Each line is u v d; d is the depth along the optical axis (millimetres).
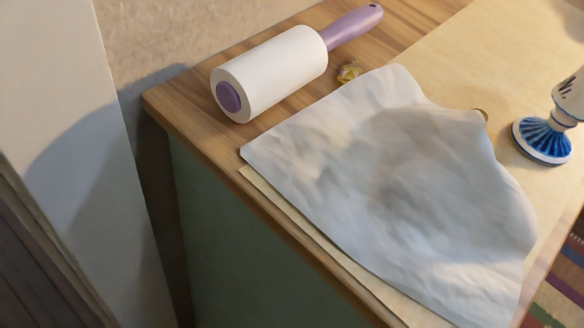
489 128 401
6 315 1065
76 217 381
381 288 286
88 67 285
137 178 414
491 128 402
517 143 388
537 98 441
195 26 366
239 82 319
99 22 292
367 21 422
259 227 366
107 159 362
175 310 854
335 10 486
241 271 475
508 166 375
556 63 487
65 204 358
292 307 420
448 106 411
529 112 425
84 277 499
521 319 291
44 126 289
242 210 372
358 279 287
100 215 407
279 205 313
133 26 316
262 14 428
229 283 542
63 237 386
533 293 305
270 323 509
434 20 507
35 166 306
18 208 401
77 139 320
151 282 612
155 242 537
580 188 375
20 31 235
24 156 293
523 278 308
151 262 567
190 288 753
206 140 342
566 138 387
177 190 478
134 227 472
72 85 285
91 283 485
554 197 361
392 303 281
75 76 282
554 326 1272
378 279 290
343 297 300
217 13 377
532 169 377
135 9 308
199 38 380
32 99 269
